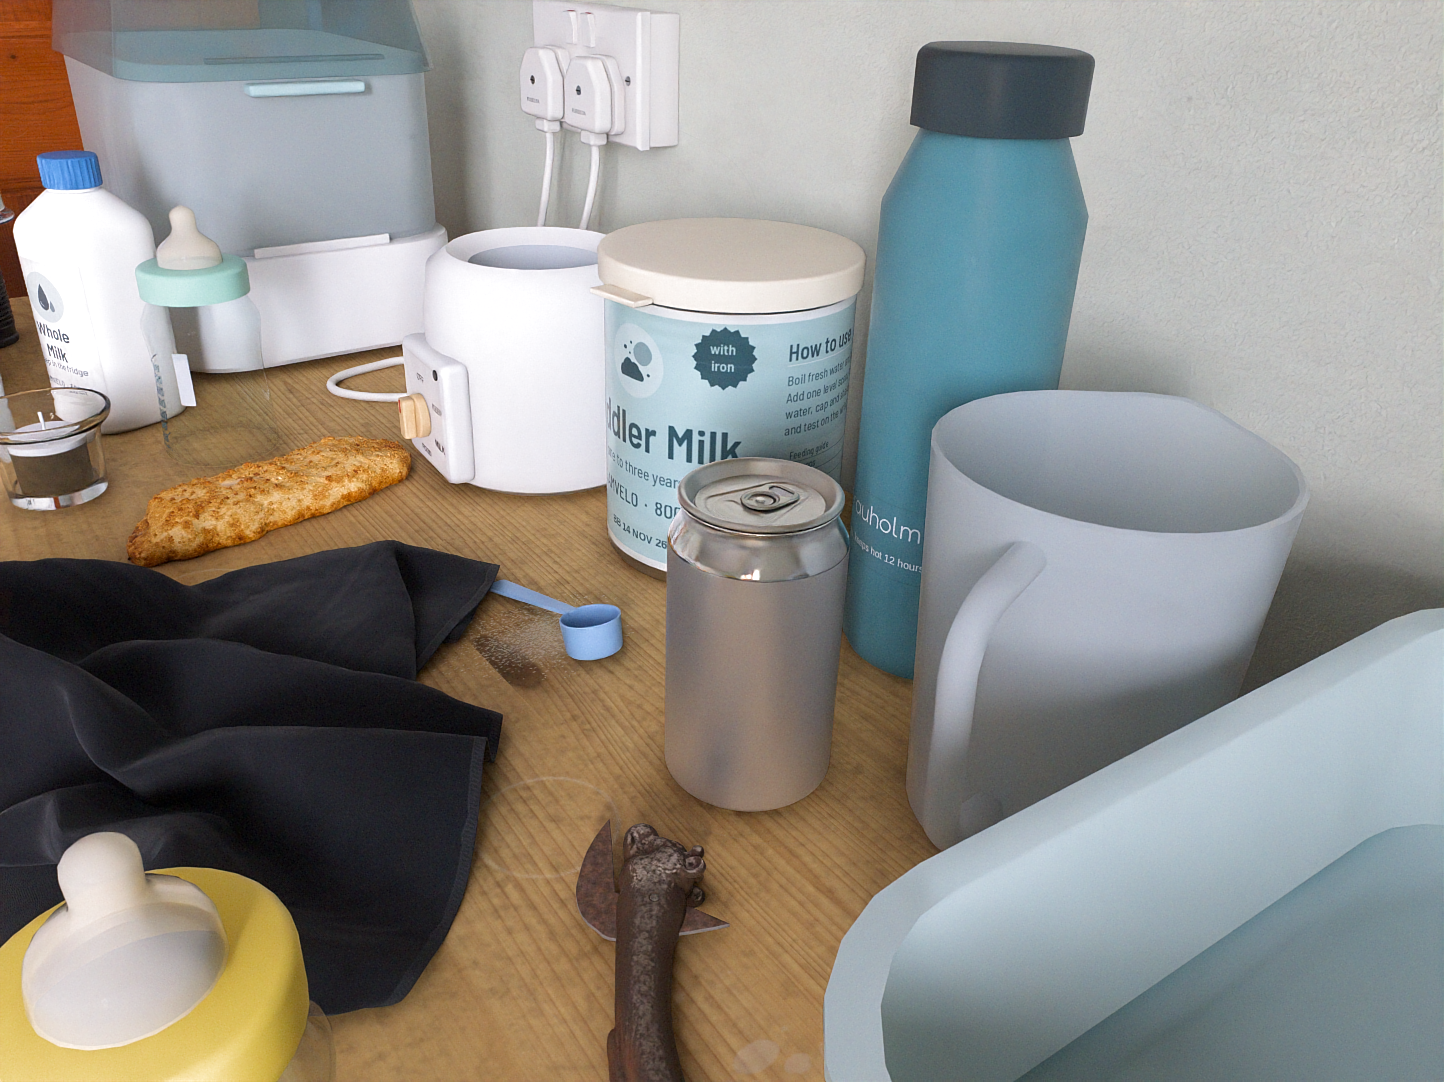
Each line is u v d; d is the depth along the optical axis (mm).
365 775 409
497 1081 335
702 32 747
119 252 705
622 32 761
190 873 245
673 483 566
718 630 399
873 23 626
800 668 408
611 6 804
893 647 518
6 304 879
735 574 387
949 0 581
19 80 1662
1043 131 419
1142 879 297
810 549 391
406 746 412
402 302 886
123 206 711
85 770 430
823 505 408
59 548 607
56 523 632
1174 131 501
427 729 462
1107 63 519
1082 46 527
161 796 423
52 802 389
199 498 620
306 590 541
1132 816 284
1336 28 438
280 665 477
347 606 529
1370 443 467
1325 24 441
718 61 741
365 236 853
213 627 523
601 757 468
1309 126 455
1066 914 281
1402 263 440
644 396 554
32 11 1651
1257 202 480
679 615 410
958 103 419
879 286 468
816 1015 359
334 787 408
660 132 787
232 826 418
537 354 633
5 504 650
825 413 567
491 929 386
